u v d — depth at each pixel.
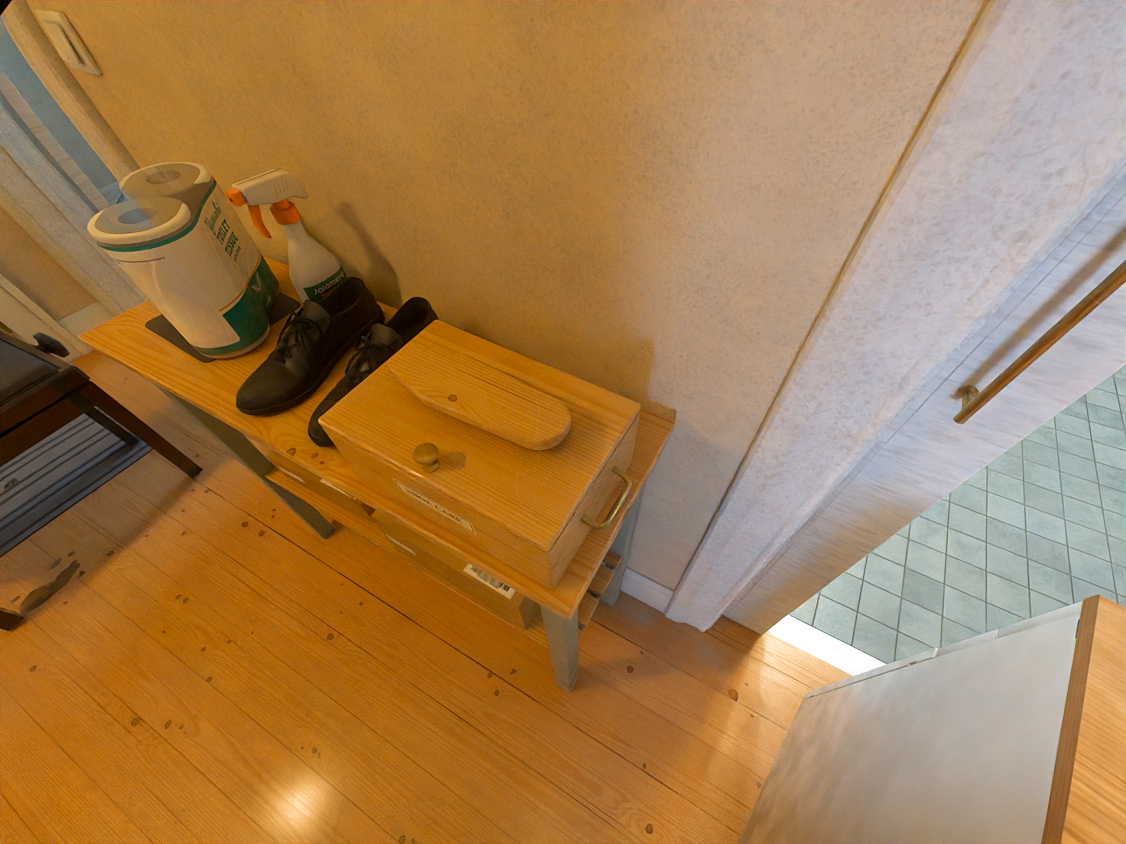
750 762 1.047
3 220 1.556
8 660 1.180
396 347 0.645
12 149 1.431
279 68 0.579
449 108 0.501
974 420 0.515
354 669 1.161
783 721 1.094
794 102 0.354
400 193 0.629
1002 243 0.345
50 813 0.998
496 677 1.150
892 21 0.302
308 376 0.670
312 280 0.715
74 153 2.272
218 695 1.128
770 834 0.850
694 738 1.073
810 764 0.869
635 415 0.509
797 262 0.436
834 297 0.423
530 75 0.435
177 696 1.128
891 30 0.305
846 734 0.812
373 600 1.264
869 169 0.360
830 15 0.313
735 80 0.362
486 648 1.191
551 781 1.025
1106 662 0.461
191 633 1.214
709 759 1.049
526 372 0.544
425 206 0.623
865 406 0.498
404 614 1.242
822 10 0.314
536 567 0.470
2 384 1.062
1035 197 0.320
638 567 1.152
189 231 0.602
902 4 0.296
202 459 1.547
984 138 0.302
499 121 0.483
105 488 1.480
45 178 1.521
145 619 1.237
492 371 0.491
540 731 1.081
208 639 1.205
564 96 0.433
